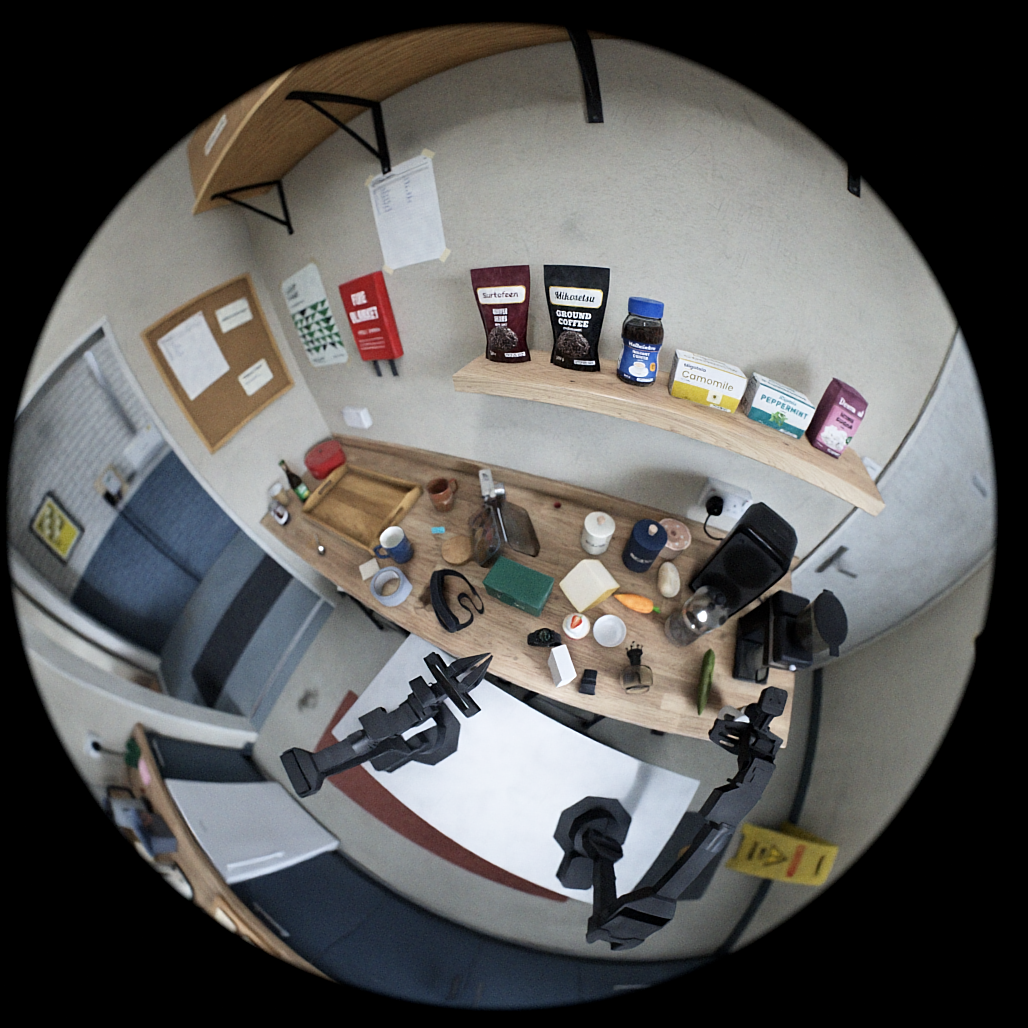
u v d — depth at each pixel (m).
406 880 0.613
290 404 1.089
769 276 0.249
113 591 0.919
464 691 0.473
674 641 0.603
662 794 0.462
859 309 0.152
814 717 0.773
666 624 0.642
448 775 0.576
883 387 0.198
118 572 0.989
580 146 0.211
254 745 1.045
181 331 0.465
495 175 0.308
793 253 0.182
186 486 1.659
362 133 0.212
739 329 0.365
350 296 0.628
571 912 0.449
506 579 0.719
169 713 0.555
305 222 0.453
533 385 0.501
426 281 0.571
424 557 0.870
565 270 0.387
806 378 0.334
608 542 0.787
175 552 1.624
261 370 0.874
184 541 1.717
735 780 0.204
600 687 0.584
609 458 0.782
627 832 0.403
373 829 0.820
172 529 1.571
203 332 0.554
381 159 0.280
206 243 0.350
